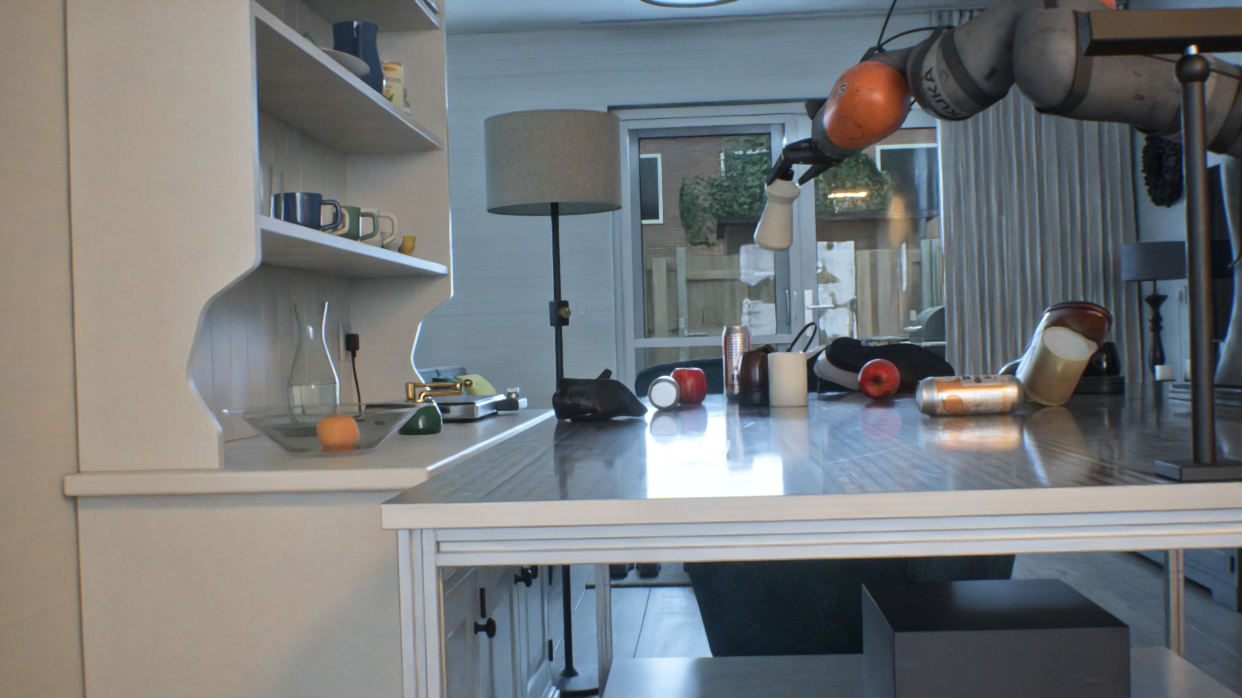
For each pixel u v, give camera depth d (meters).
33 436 1.645
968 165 6.500
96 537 1.744
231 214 1.738
